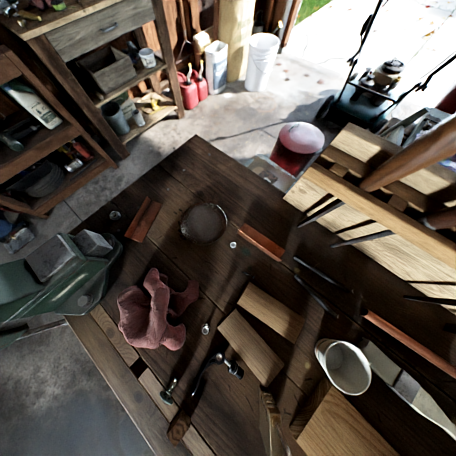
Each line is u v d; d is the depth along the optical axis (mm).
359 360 215
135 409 224
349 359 227
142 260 298
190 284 273
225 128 1590
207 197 342
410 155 125
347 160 185
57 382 913
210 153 385
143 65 1215
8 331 225
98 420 852
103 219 330
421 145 118
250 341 239
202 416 220
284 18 1717
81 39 835
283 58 1992
